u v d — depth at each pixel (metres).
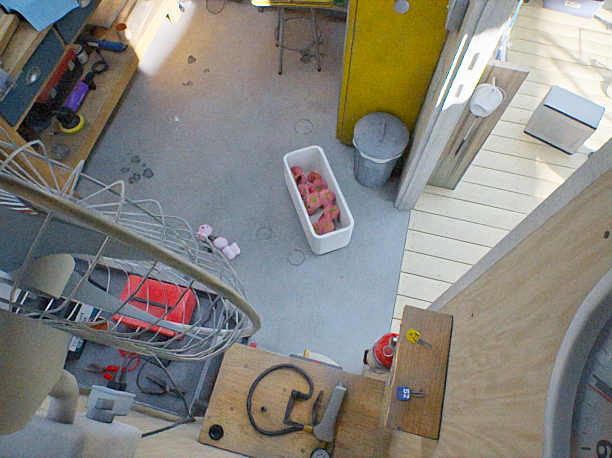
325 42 3.032
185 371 1.374
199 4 3.211
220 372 1.061
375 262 2.344
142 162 2.624
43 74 1.975
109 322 1.380
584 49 3.000
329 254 2.365
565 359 0.307
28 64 1.874
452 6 1.426
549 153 2.631
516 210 2.469
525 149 2.644
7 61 1.776
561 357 0.311
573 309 0.391
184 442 0.934
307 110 2.779
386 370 1.047
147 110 2.792
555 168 2.586
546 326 0.434
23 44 1.816
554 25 3.101
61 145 2.337
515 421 0.451
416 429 0.697
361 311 2.233
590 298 0.292
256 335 2.186
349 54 1.987
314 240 2.168
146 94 2.848
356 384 1.047
